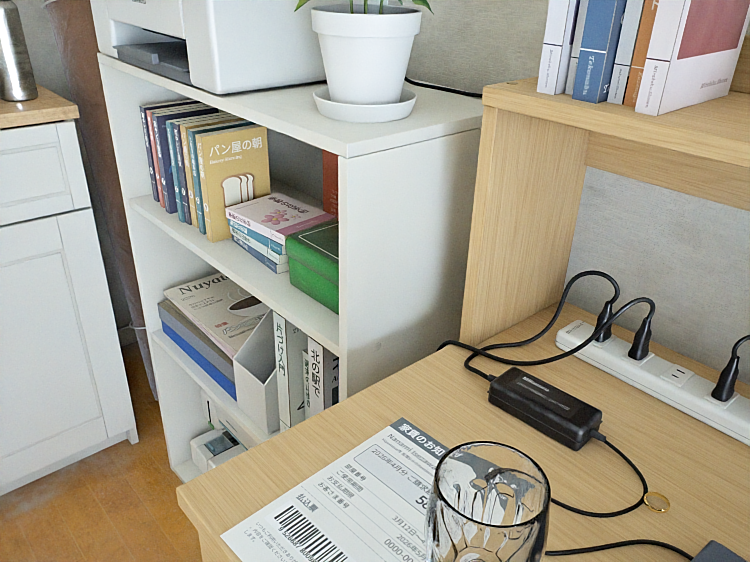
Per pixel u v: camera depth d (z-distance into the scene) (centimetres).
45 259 126.9
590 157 74.6
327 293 84.0
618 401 66.4
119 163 116.0
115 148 115.2
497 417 63.6
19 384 133.0
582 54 54.5
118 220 154.3
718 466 58.4
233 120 104.9
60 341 135.4
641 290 79.2
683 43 49.6
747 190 62.8
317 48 86.3
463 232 82.2
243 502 53.2
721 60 55.4
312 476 55.9
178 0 79.4
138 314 162.5
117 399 150.2
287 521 51.5
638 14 51.5
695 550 50.2
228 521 51.5
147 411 171.5
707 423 63.1
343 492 54.3
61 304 132.5
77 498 144.6
